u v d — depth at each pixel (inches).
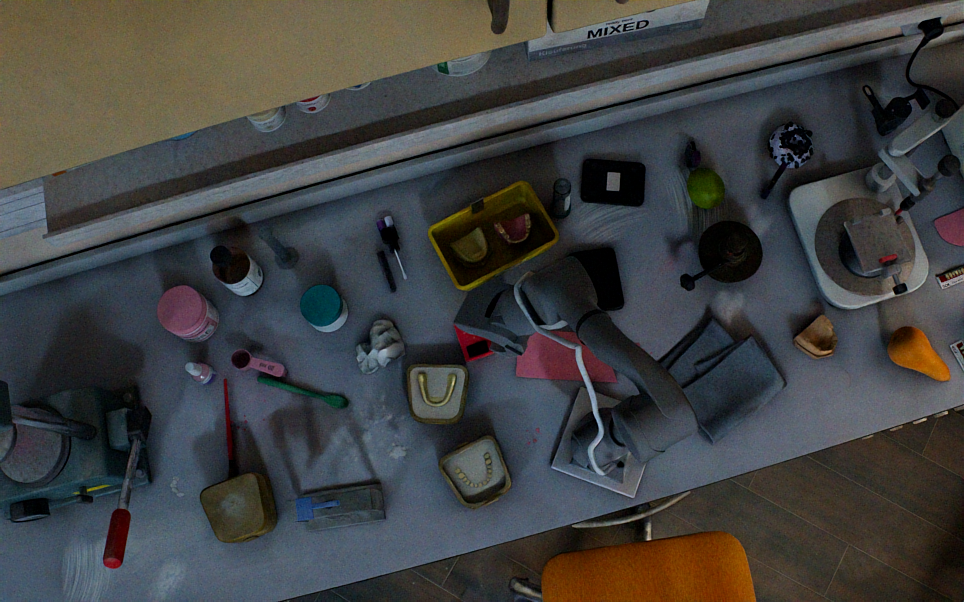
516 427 54.03
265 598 51.79
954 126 55.81
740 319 55.27
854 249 52.94
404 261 57.26
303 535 52.74
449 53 23.31
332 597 83.90
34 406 50.52
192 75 20.97
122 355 56.33
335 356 55.72
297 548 52.54
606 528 84.66
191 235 57.59
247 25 19.74
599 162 58.06
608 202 57.27
